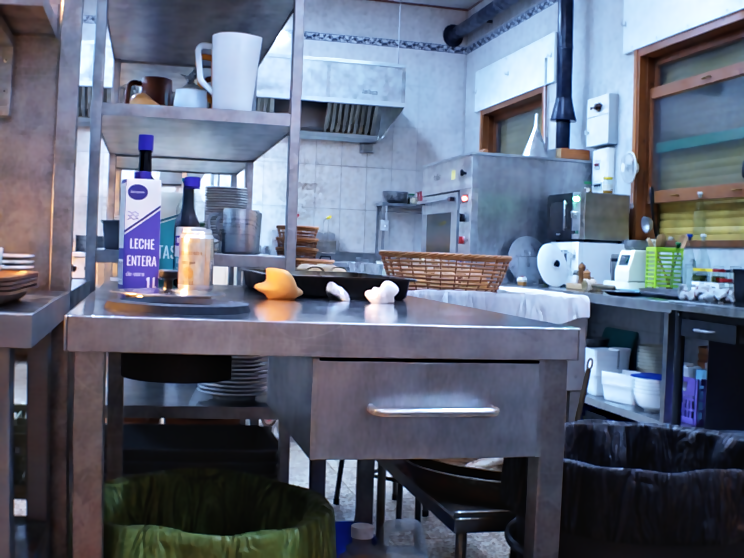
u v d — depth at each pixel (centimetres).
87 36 864.9
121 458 231.8
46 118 174.9
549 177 659.0
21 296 142.3
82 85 764.9
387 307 168.7
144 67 364.0
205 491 157.9
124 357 135.9
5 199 173.5
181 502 156.2
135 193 183.4
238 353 123.7
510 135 874.0
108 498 146.0
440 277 272.4
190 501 156.4
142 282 184.5
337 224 924.2
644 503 148.8
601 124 643.3
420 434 130.9
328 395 127.8
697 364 532.5
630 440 194.5
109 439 231.0
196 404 249.1
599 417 522.1
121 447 231.7
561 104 679.8
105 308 133.8
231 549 124.2
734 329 375.0
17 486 181.7
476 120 917.5
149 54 338.6
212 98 258.9
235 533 159.3
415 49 938.5
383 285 179.7
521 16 809.7
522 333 132.8
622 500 150.1
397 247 938.6
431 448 131.3
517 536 174.1
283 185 911.1
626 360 576.4
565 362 135.7
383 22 930.4
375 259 927.4
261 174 906.0
